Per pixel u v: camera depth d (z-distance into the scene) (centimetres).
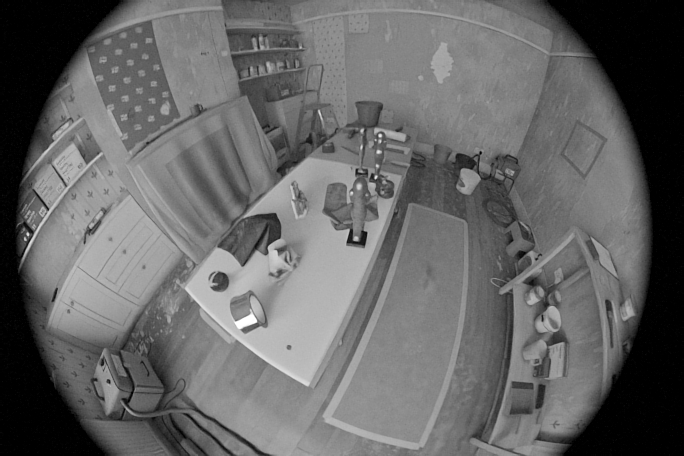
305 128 259.1
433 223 156.2
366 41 152.7
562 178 77.5
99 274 62.2
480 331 91.2
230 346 98.3
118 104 44.0
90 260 54.3
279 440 59.2
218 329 105.3
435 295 113.8
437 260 131.4
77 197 46.1
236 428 61.2
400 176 80.5
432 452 45.7
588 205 46.8
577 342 32.4
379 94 211.2
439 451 44.9
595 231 39.3
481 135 180.7
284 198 74.6
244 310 35.1
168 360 84.2
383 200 69.9
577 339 33.5
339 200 70.7
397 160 90.8
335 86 225.9
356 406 74.0
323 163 91.5
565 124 59.7
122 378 37.2
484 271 119.9
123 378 38.0
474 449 37.5
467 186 173.0
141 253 100.2
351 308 44.6
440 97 174.5
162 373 75.9
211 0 42.9
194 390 73.6
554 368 37.5
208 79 98.3
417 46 133.4
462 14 69.8
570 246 65.0
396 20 113.7
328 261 54.1
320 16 134.0
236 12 83.7
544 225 103.4
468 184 170.4
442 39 110.9
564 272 66.8
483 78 122.7
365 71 190.5
